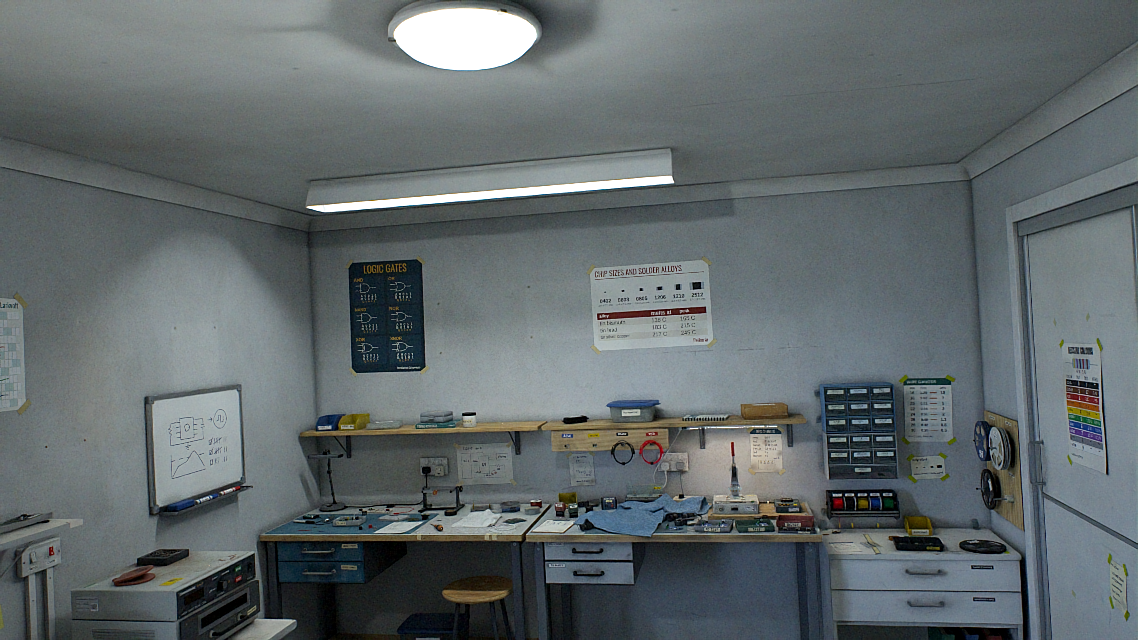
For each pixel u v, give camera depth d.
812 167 3.610
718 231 3.932
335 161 2.993
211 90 2.085
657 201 3.980
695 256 3.953
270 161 2.938
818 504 3.835
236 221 3.703
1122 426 2.457
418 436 4.222
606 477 4.031
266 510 3.817
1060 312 2.863
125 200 3.015
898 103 2.569
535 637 4.096
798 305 3.858
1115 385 2.487
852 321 3.811
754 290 3.898
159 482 3.097
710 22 1.786
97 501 2.805
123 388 2.954
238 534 3.592
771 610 3.874
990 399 3.606
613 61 2.017
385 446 4.257
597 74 2.115
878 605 3.369
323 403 4.326
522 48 1.725
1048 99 2.615
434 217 4.199
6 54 1.763
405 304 4.240
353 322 4.295
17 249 2.540
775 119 2.696
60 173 2.709
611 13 1.706
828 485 3.827
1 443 2.447
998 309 3.438
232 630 2.704
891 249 3.779
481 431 3.928
